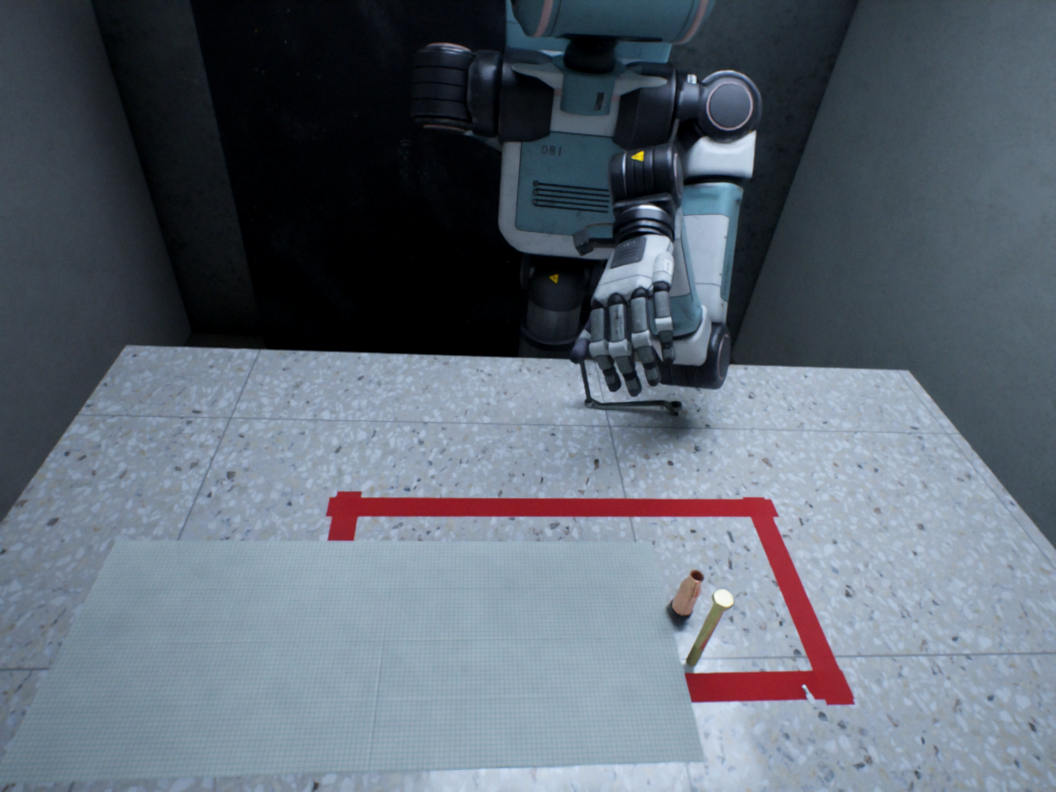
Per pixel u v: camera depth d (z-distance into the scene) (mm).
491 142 1081
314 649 687
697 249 913
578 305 1157
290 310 1735
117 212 1844
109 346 1828
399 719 640
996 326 1258
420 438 944
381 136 1449
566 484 899
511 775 611
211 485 844
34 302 1509
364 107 1408
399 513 836
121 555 753
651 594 775
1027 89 1206
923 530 891
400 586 754
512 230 1023
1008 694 717
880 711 689
